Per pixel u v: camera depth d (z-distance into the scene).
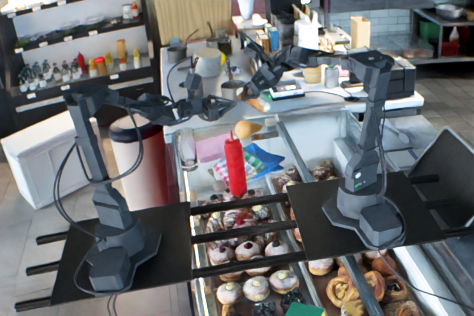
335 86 2.331
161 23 2.819
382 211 1.421
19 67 3.833
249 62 2.546
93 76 3.861
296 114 2.080
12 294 2.640
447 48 4.646
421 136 2.128
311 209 1.525
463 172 1.661
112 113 4.021
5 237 3.031
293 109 2.153
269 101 2.223
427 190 1.774
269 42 2.438
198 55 2.401
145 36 4.230
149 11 3.999
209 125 2.054
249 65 2.558
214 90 2.344
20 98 3.647
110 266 1.257
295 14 2.732
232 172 1.573
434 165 1.777
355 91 2.302
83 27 3.848
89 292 1.247
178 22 2.851
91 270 1.247
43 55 4.000
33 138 3.114
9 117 3.996
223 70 2.553
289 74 2.478
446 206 1.580
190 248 1.395
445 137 1.773
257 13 3.884
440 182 1.731
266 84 1.487
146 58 4.189
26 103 3.693
